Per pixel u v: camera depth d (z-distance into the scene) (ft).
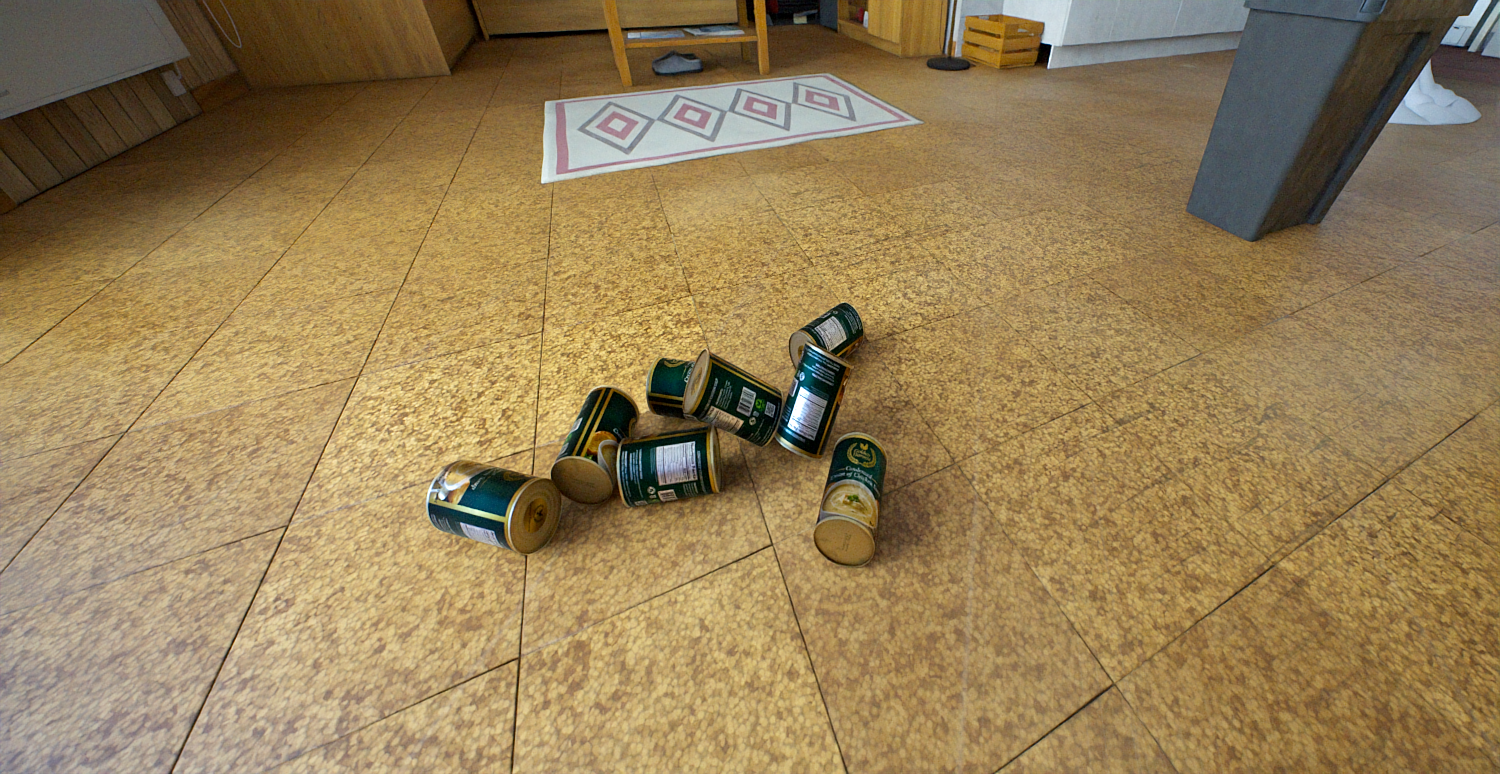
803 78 8.325
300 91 7.292
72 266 3.515
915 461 2.316
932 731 1.530
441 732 1.510
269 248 3.752
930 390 2.680
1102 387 2.716
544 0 10.917
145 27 5.516
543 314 3.157
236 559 1.912
